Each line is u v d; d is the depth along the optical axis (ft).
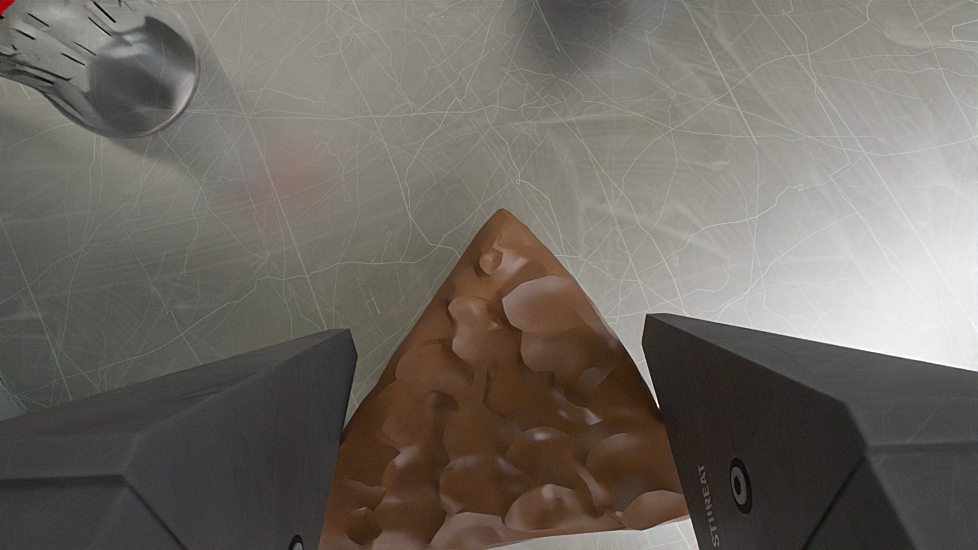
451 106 0.703
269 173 0.707
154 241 0.706
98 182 0.717
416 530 0.448
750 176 0.677
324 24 0.720
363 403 0.468
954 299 0.653
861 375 0.245
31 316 0.705
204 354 0.691
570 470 0.450
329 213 0.698
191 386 0.297
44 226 0.715
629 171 0.685
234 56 0.722
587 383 0.454
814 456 0.230
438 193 0.694
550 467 0.451
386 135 0.704
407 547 0.449
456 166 0.696
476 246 0.470
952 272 0.656
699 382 0.366
